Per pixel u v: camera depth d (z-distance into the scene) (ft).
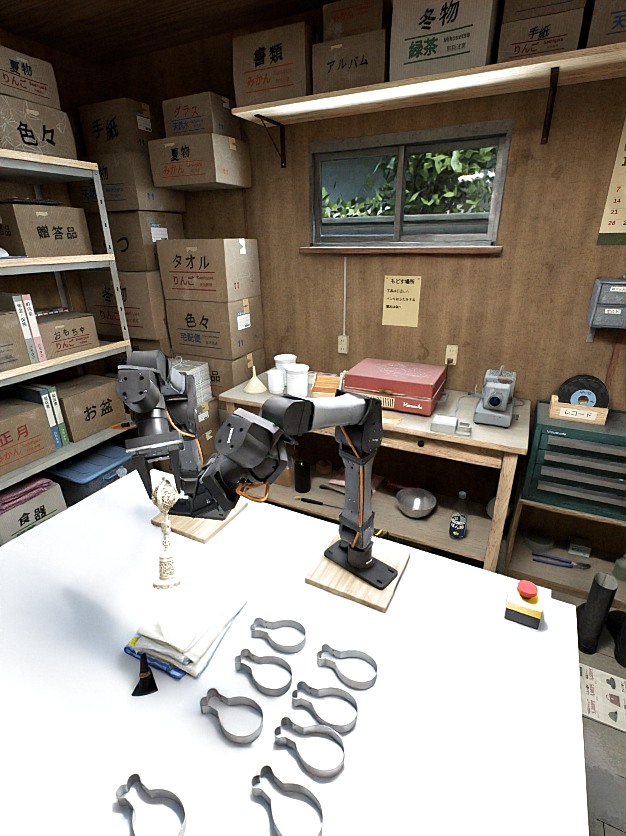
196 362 7.620
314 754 2.327
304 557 3.756
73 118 7.557
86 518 4.331
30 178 6.437
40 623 3.151
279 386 6.924
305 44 5.417
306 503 7.409
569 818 2.056
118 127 7.022
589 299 5.794
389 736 2.404
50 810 2.116
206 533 3.992
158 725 2.478
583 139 5.240
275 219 7.379
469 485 7.545
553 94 5.200
